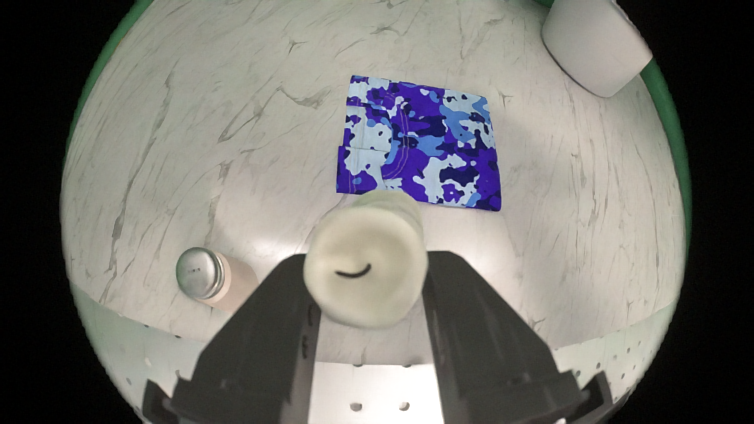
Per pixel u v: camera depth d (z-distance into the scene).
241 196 0.337
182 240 0.310
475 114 0.403
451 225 0.359
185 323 0.279
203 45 0.411
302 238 0.332
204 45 0.412
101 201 0.302
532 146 0.419
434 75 0.437
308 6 0.466
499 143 0.410
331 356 0.294
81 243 0.273
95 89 0.361
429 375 0.300
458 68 0.451
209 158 0.347
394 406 0.284
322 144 0.372
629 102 0.544
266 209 0.337
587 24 0.369
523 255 0.359
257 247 0.321
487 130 0.398
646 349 0.331
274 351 0.086
